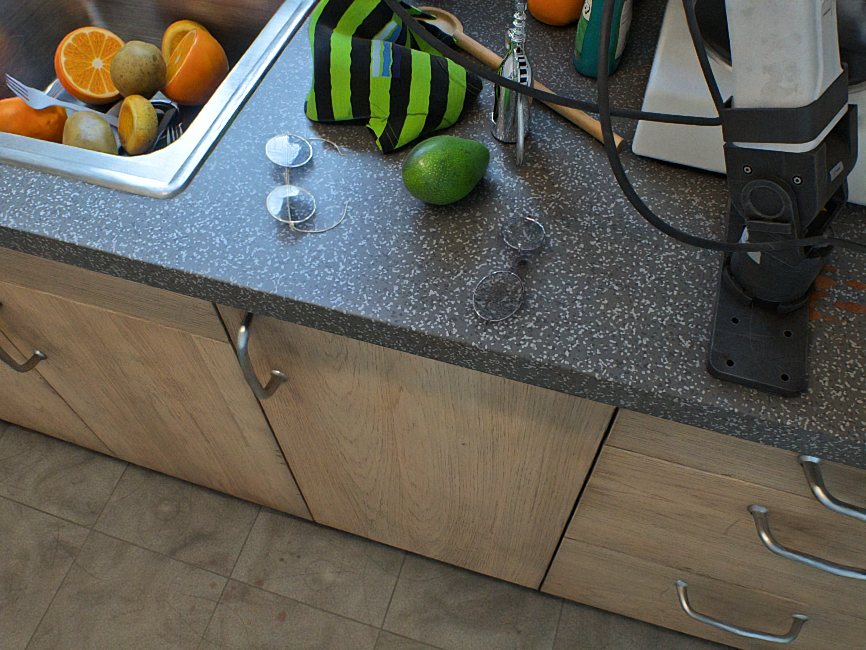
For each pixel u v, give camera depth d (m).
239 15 0.945
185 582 1.338
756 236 0.497
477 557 1.127
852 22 0.597
